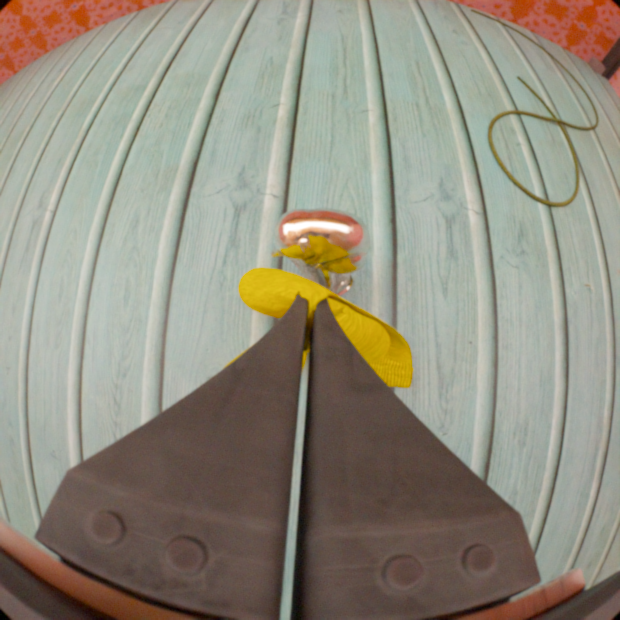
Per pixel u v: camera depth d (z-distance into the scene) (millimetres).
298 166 242
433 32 286
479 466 198
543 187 239
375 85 261
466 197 236
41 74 312
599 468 189
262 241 231
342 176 240
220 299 224
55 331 221
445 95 259
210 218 235
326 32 281
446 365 213
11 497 188
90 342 219
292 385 55
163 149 250
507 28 304
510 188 238
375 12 294
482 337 216
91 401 211
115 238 235
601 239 230
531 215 234
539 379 208
